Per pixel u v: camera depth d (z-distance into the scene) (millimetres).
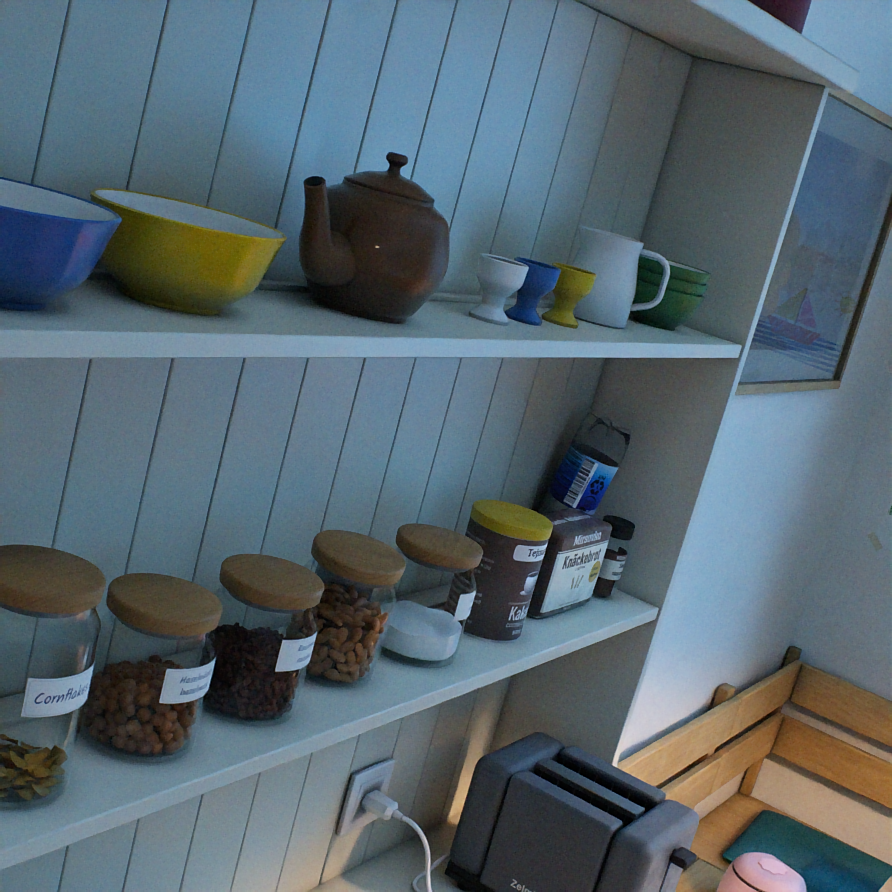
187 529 1267
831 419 2960
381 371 1441
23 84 950
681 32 1546
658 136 1781
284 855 1622
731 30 1398
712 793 3220
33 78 955
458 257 1487
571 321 1473
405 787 1824
